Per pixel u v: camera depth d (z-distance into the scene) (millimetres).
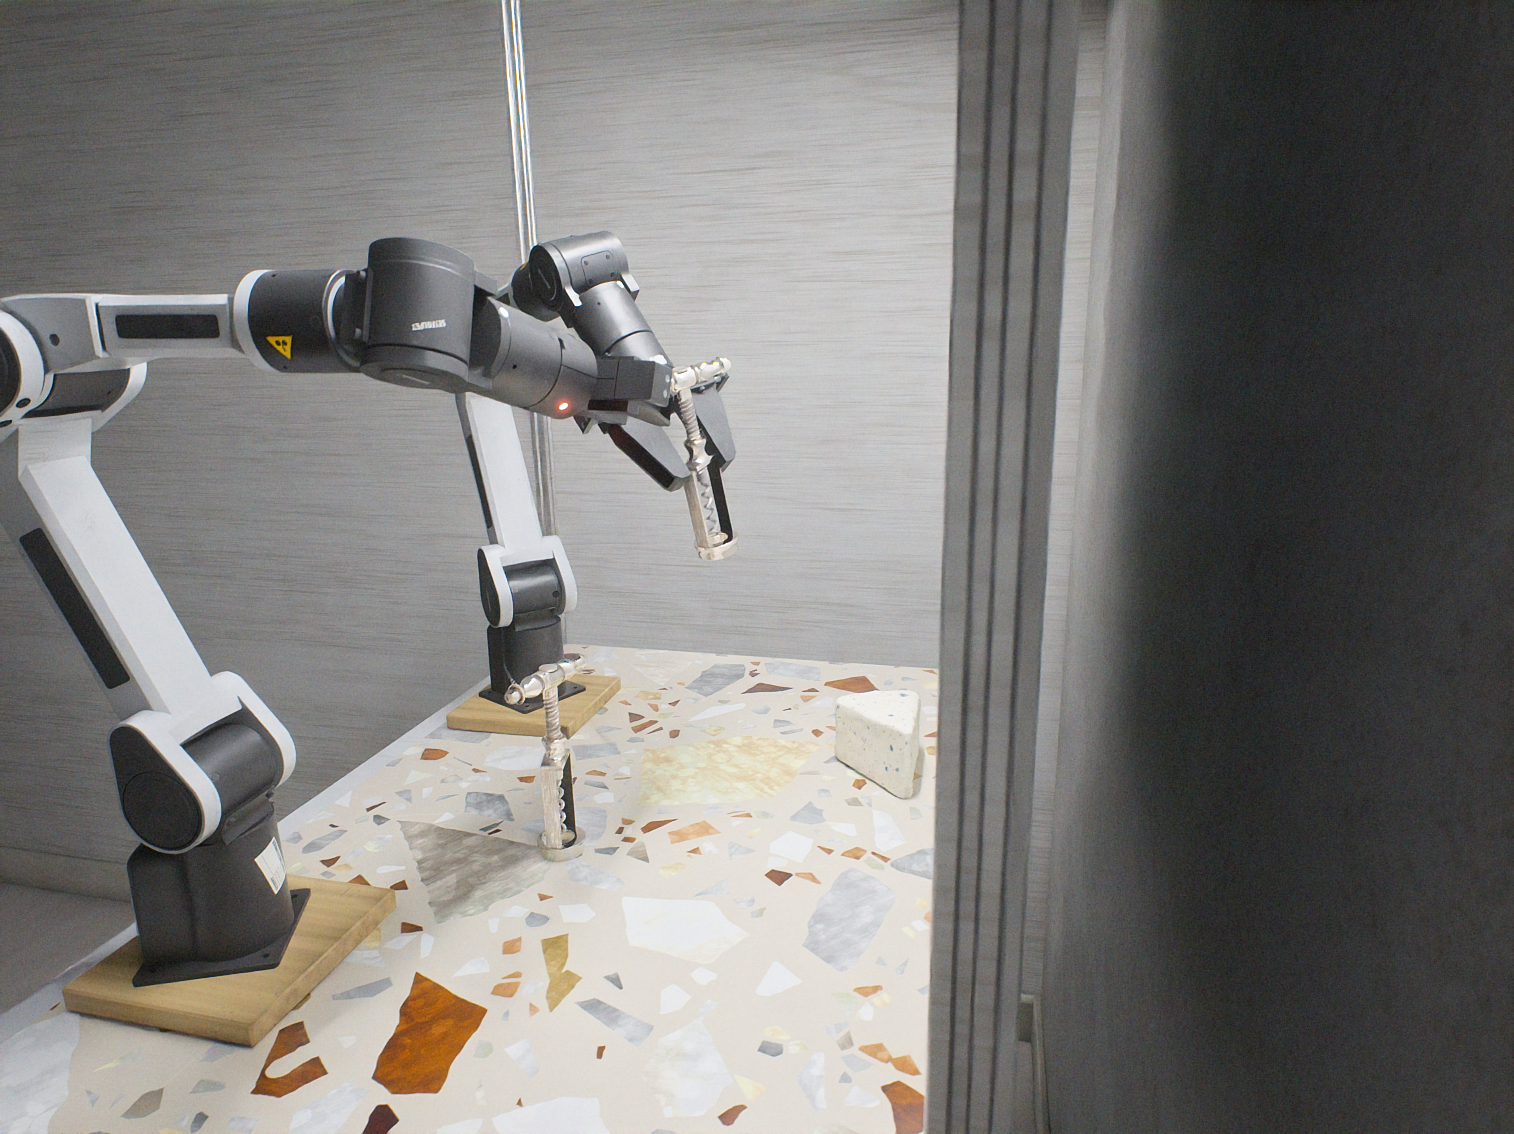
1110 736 1016
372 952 672
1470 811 275
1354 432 375
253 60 1701
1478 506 278
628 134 1574
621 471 1728
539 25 1564
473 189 1662
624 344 795
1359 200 380
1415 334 324
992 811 254
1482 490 276
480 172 1651
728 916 705
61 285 1921
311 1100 543
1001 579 238
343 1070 565
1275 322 486
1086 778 1216
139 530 2030
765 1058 568
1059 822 1563
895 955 658
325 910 693
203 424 1923
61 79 1804
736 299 1599
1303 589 426
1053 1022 1519
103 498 615
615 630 1813
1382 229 356
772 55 1490
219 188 1781
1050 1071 1535
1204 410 638
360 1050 580
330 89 1679
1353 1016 352
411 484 1841
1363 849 349
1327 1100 373
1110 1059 921
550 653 1057
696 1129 518
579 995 624
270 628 2011
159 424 1949
